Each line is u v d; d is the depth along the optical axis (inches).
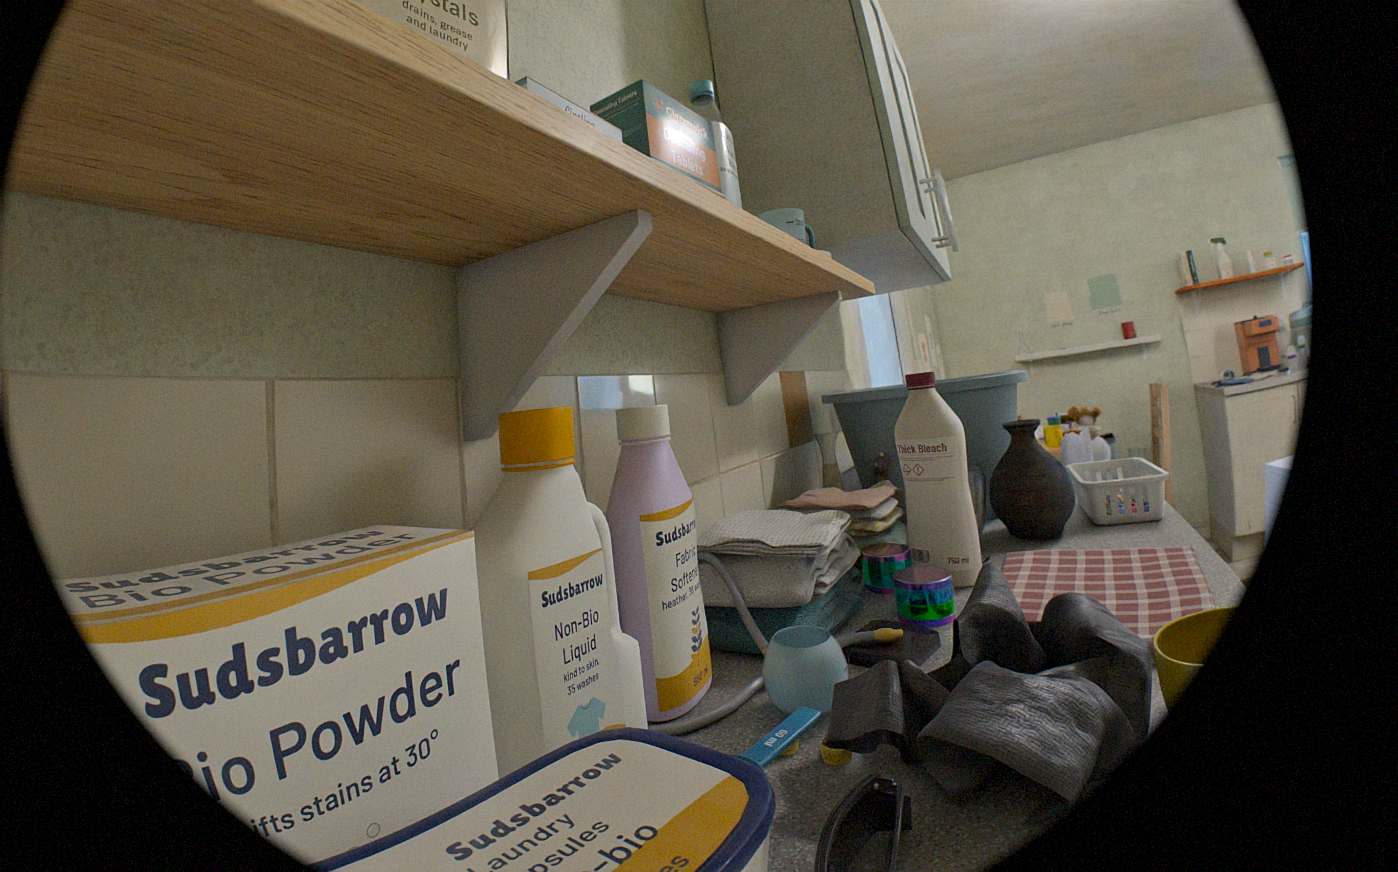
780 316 33.94
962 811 11.18
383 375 16.78
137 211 11.72
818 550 22.36
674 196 15.01
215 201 11.92
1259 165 106.40
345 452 15.26
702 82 29.45
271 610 8.21
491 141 10.99
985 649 15.06
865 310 77.59
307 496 14.13
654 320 30.14
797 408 45.71
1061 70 93.43
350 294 16.35
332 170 11.33
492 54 15.07
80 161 9.15
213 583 8.41
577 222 16.21
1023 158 134.75
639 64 34.04
